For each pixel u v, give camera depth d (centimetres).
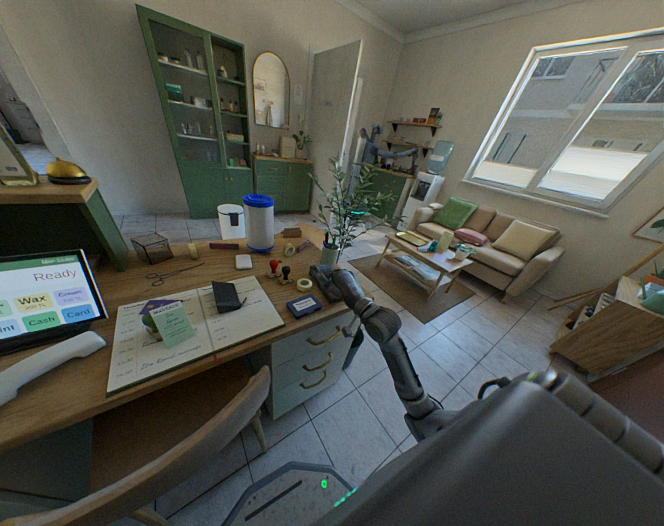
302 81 275.9
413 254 199.8
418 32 292.8
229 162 263.1
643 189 181.3
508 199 257.9
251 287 66.2
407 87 328.4
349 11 260.2
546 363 158.7
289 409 98.3
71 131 198.6
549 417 12.3
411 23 277.3
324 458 91.9
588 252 214.9
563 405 13.2
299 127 306.8
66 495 51.0
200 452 32.3
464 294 222.1
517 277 201.4
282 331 55.1
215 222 277.3
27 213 55.8
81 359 41.8
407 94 330.9
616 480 10.2
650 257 172.3
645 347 127.0
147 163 240.3
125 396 38.1
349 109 237.9
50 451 50.0
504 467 9.9
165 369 41.7
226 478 82.3
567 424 12.2
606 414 17.3
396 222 372.8
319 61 260.3
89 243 66.4
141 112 215.5
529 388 14.0
